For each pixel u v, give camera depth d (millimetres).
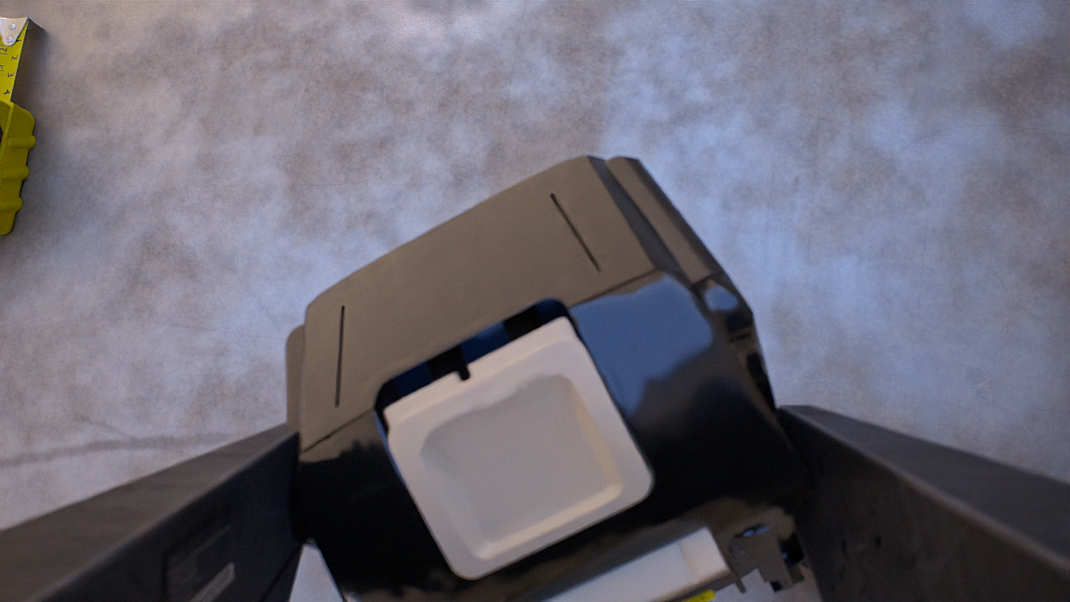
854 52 346
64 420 345
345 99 367
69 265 363
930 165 330
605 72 356
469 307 106
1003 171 326
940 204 326
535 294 102
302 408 111
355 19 377
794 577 145
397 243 348
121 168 372
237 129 370
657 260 99
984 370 309
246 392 339
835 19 350
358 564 102
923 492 76
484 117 357
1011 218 321
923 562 76
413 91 364
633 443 95
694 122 346
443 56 367
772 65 348
